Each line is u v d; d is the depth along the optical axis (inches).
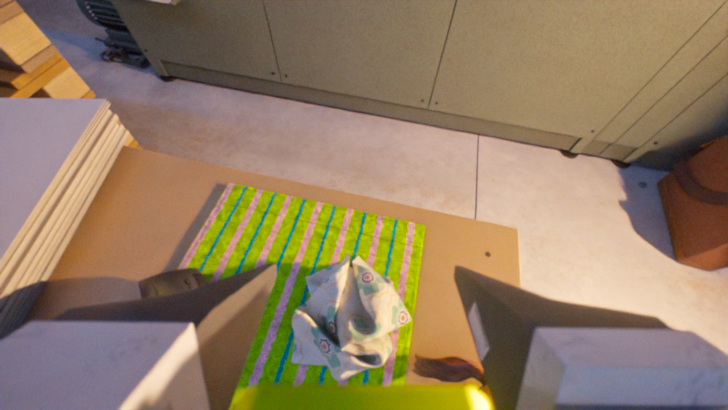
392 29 40.28
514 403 3.05
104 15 55.50
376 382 13.95
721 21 32.03
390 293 15.42
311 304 15.52
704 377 2.33
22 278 14.84
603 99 41.85
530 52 38.85
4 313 14.08
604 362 2.34
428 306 16.06
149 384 2.16
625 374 2.32
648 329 2.71
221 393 3.25
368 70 46.19
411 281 16.61
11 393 2.00
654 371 2.31
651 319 3.00
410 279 16.67
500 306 3.39
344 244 17.63
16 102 18.93
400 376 14.13
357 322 14.17
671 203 45.34
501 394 3.34
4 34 26.25
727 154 39.27
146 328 2.61
